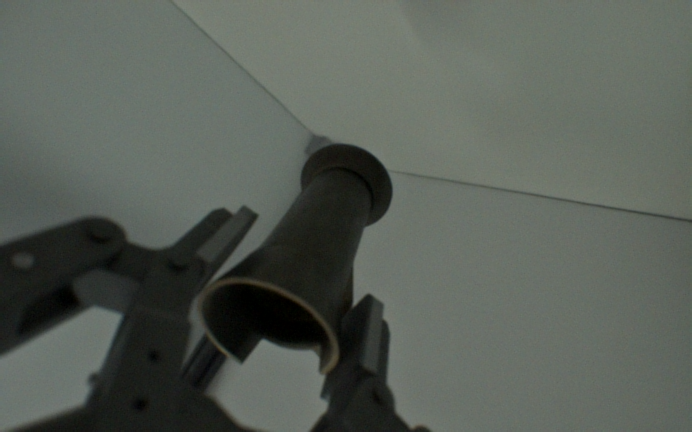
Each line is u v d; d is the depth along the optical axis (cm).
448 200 47.4
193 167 55.6
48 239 8.0
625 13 18.5
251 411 49.8
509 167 37.6
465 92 31.2
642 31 18.8
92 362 53.1
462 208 45.1
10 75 42.6
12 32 42.0
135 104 49.9
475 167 41.8
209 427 7.4
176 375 7.1
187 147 54.6
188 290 9.2
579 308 30.8
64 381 51.6
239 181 59.9
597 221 33.7
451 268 41.4
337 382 11.7
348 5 30.1
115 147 49.6
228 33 48.4
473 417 31.6
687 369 24.6
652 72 20.4
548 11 20.8
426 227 47.3
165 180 53.8
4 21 41.4
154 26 49.4
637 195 30.0
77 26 45.0
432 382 35.7
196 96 53.9
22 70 43.0
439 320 38.9
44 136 45.3
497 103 30.1
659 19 17.9
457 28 25.6
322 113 54.2
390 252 49.1
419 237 47.2
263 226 63.7
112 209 50.8
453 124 36.6
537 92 26.5
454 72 29.8
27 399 49.6
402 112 40.4
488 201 43.1
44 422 6.1
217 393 56.9
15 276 7.1
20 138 44.1
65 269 7.8
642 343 26.9
